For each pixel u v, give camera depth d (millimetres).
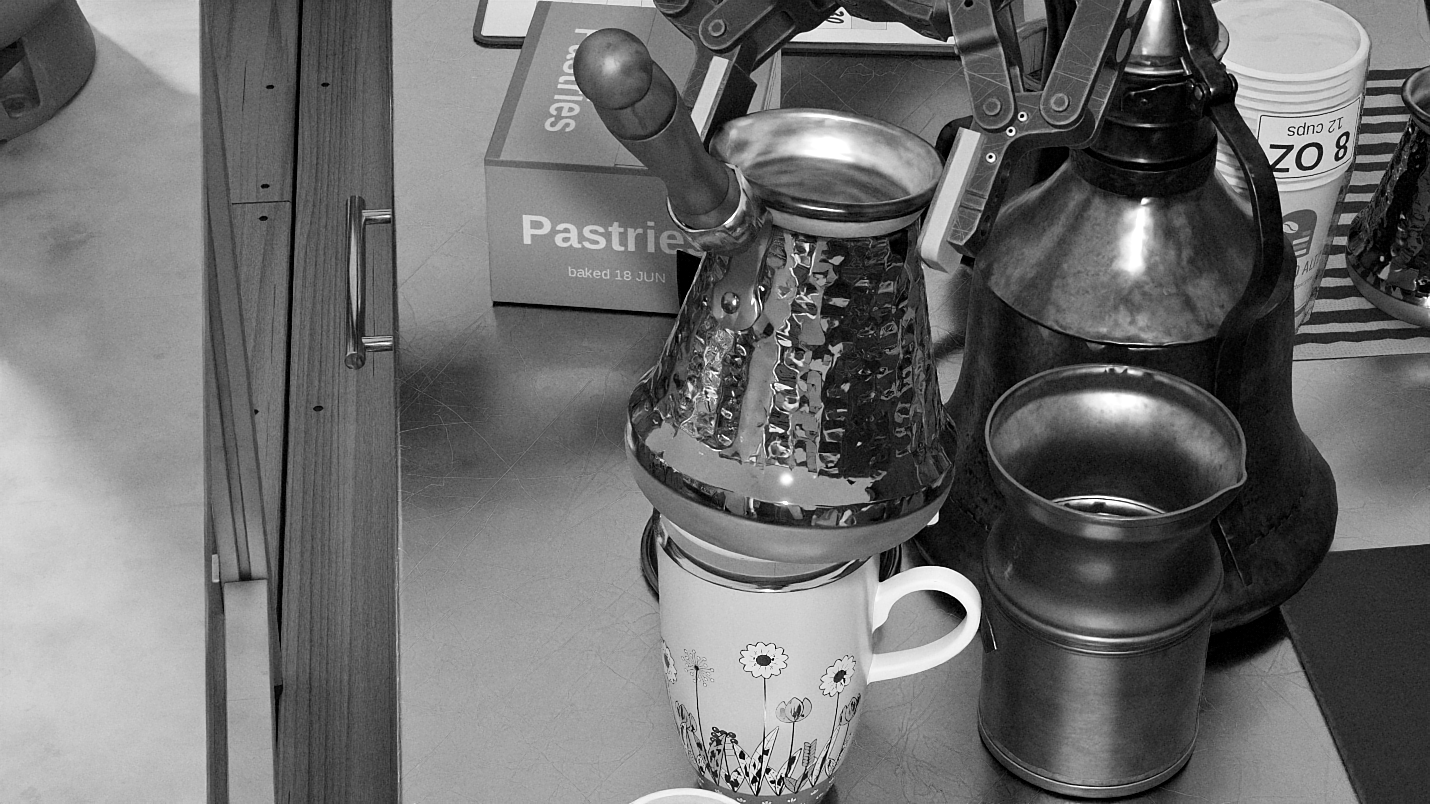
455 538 1387
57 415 1698
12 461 1664
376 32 3498
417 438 1448
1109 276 1273
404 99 1700
